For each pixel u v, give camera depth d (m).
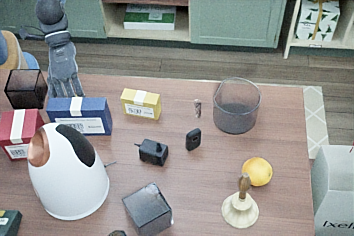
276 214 0.952
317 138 2.177
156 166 1.035
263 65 2.500
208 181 1.006
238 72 2.471
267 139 1.074
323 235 1.212
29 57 1.931
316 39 2.435
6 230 0.887
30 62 1.911
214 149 1.060
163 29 2.542
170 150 1.061
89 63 2.544
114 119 1.124
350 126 2.221
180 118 1.121
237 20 2.333
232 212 0.927
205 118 1.119
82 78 1.216
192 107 1.142
